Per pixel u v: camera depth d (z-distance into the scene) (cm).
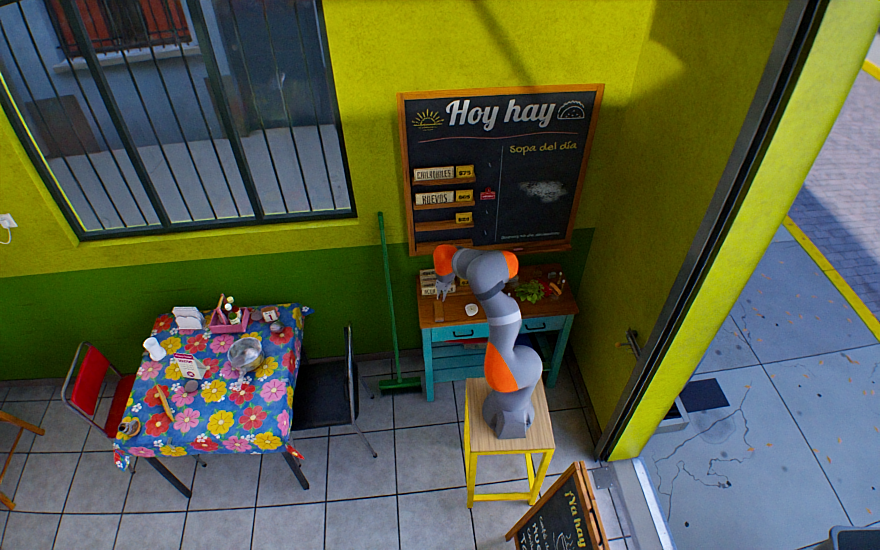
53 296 253.5
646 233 211.5
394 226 251.0
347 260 263.5
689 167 174.0
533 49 195.1
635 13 188.8
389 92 200.5
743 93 140.1
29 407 295.6
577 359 318.7
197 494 262.2
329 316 293.8
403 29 183.4
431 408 304.5
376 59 190.2
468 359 305.2
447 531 252.0
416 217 245.4
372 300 288.6
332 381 265.8
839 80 118.5
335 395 259.5
